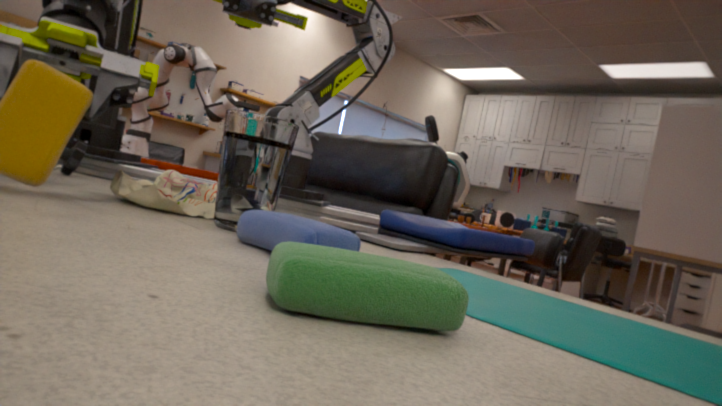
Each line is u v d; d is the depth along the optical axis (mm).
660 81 6716
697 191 3091
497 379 222
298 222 430
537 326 357
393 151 1293
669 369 307
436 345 257
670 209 3175
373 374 196
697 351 390
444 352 247
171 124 5375
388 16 1047
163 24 5161
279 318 247
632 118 7031
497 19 5781
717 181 3030
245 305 258
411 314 268
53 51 541
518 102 8241
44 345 161
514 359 261
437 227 773
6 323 172
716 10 4558
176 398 144
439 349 251
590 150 7361
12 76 499
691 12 4689
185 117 5453
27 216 381
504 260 4934
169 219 535
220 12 5566
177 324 207
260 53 5990
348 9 987
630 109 7064
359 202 1329
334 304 256
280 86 6255
